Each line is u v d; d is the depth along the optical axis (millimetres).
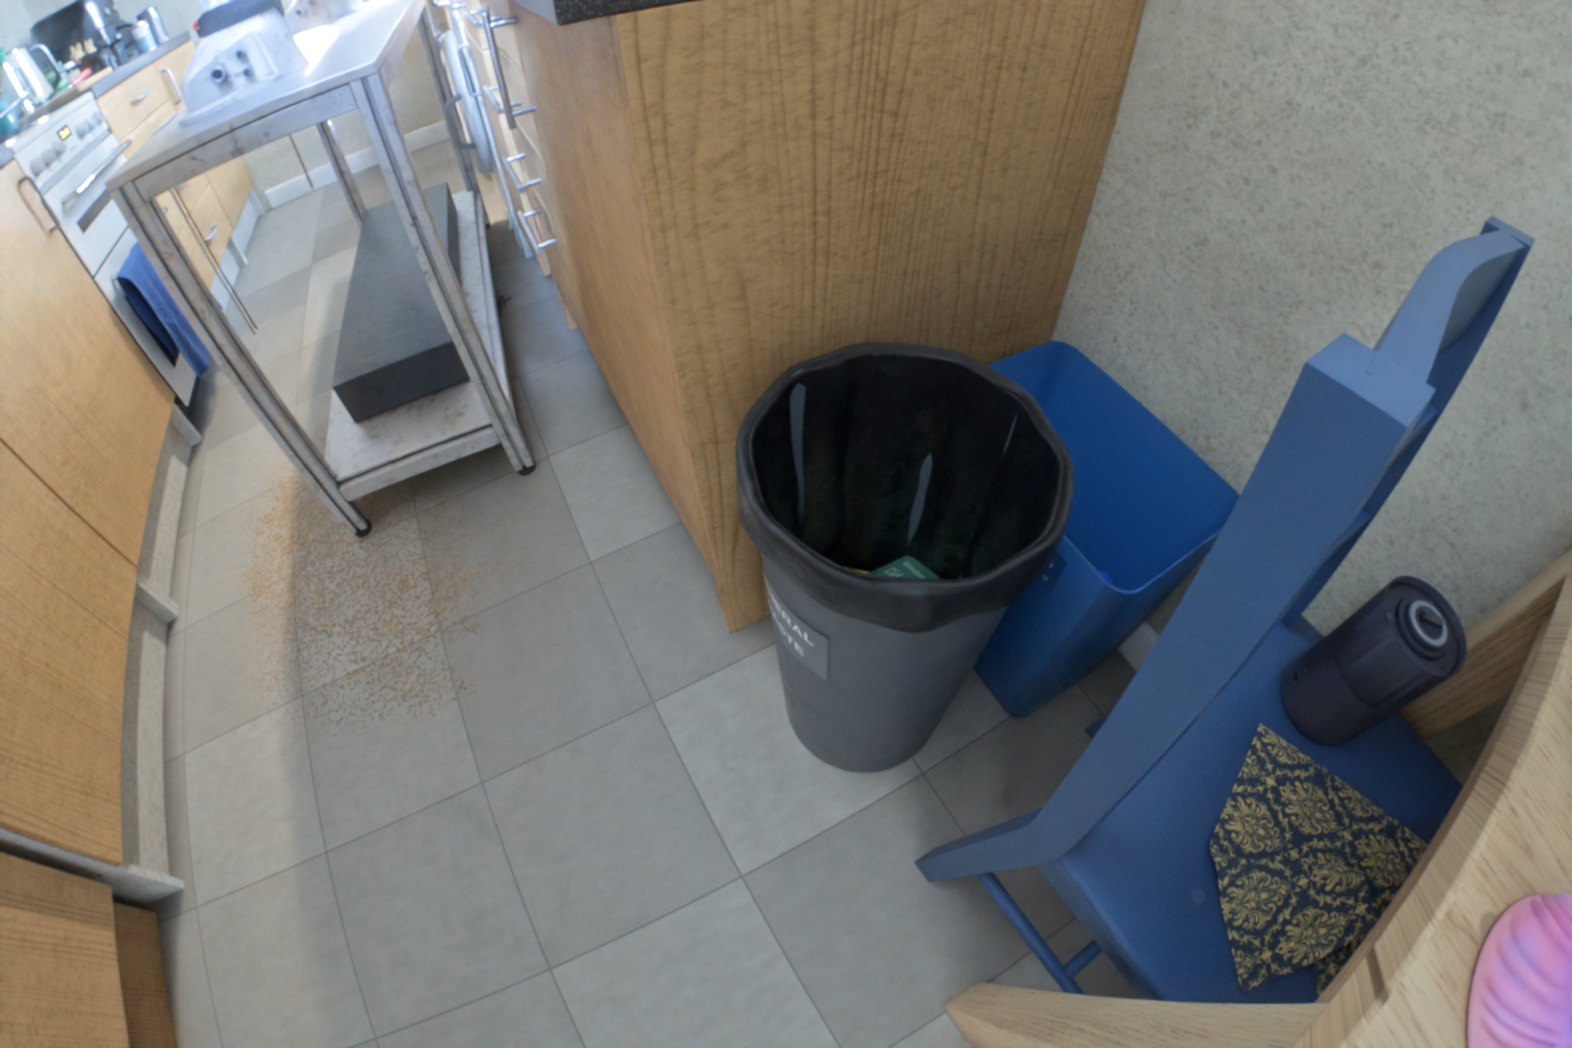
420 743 916
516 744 926
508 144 1148
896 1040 696
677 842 851
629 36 361
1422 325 167
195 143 539
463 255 1513
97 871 573
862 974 748
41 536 659
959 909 798
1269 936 384
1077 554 643
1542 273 317
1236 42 462
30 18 1050
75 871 544
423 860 808
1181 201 614
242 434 1343
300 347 1553
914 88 496
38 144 717
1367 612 410
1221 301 629
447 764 899
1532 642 357
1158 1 505
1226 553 206
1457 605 487
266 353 1548
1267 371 613
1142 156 629
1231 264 597
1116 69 574
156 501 1099
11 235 646
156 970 617
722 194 492
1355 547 587
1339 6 359
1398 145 382
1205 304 650
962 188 611
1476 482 436
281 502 1207
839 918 793
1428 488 486
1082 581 654
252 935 700
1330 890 389
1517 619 367
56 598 661
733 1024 707
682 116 425
